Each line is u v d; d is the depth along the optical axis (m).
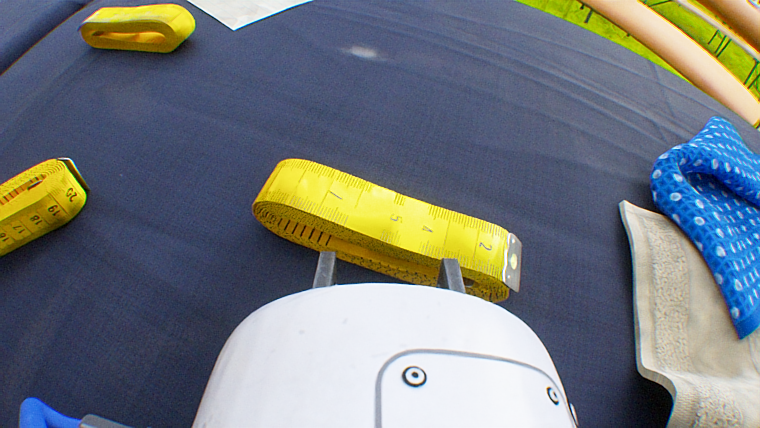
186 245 0.126
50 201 0.110
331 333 0.056
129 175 0.140
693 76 1.034
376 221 0.115
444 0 0.262
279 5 0.229
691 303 0.123
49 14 0.231
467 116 0.182
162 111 0.162
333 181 0.119
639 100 0.225
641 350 0.117
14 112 0.154
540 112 0.193
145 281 0.116
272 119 0.166
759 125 0.861
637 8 1.214
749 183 0.161
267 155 0.153
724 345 0.111
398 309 0.061
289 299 0.069
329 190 0.117
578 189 0.164
